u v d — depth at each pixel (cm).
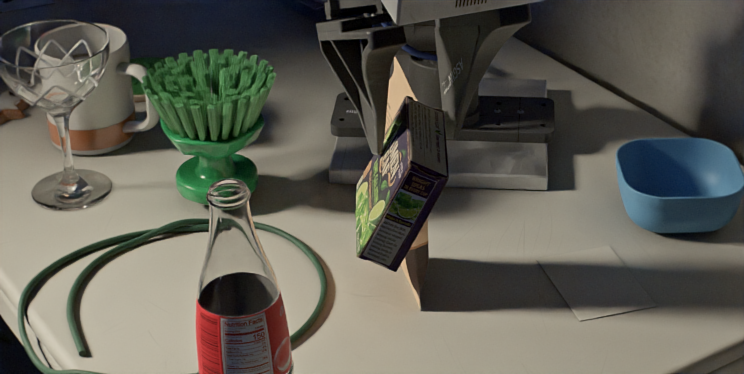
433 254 115.5
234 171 121.7
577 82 141.5
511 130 127.9
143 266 114.5
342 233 118.4
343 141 128.6
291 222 119.9
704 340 105.4
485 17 82.5
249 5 158.5
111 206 122.4
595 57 147.5
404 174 82.7
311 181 125.6
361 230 86.6
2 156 130.1
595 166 127.3
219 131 117.1
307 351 104.8
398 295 110.7
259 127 118.7
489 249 116.1
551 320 107.7
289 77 143.1
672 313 108.3
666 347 104.7
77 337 105.6
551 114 130.5
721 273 112.8
